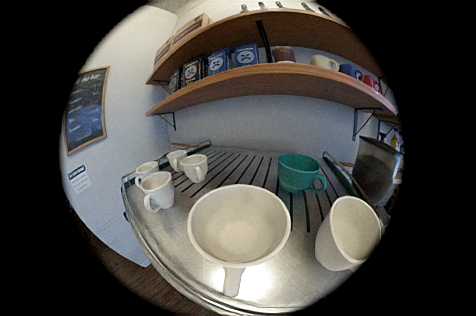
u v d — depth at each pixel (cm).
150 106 62.1
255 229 9.7
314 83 16.1
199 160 24.4
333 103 24.5
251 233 9.4
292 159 20.0
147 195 9.8
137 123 54.7
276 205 8.3
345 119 23.1
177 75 38.4
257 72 18.3
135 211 10.7
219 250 6.7
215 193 10.4
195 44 24.5
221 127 55.6
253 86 28.5
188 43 22.5
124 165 47.0
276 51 18.0
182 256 6.1
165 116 79.2
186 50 27.4
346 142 25.7
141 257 32.0
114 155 38.3
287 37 16.8
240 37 22.6
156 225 9.5
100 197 20.8
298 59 24.4
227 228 10.3
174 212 12.8
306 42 14.9
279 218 7.4
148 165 20.0
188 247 7.6
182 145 76.3
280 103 37.6
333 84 11.7
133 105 47.0
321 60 11.9
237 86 28.8
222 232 9.7
